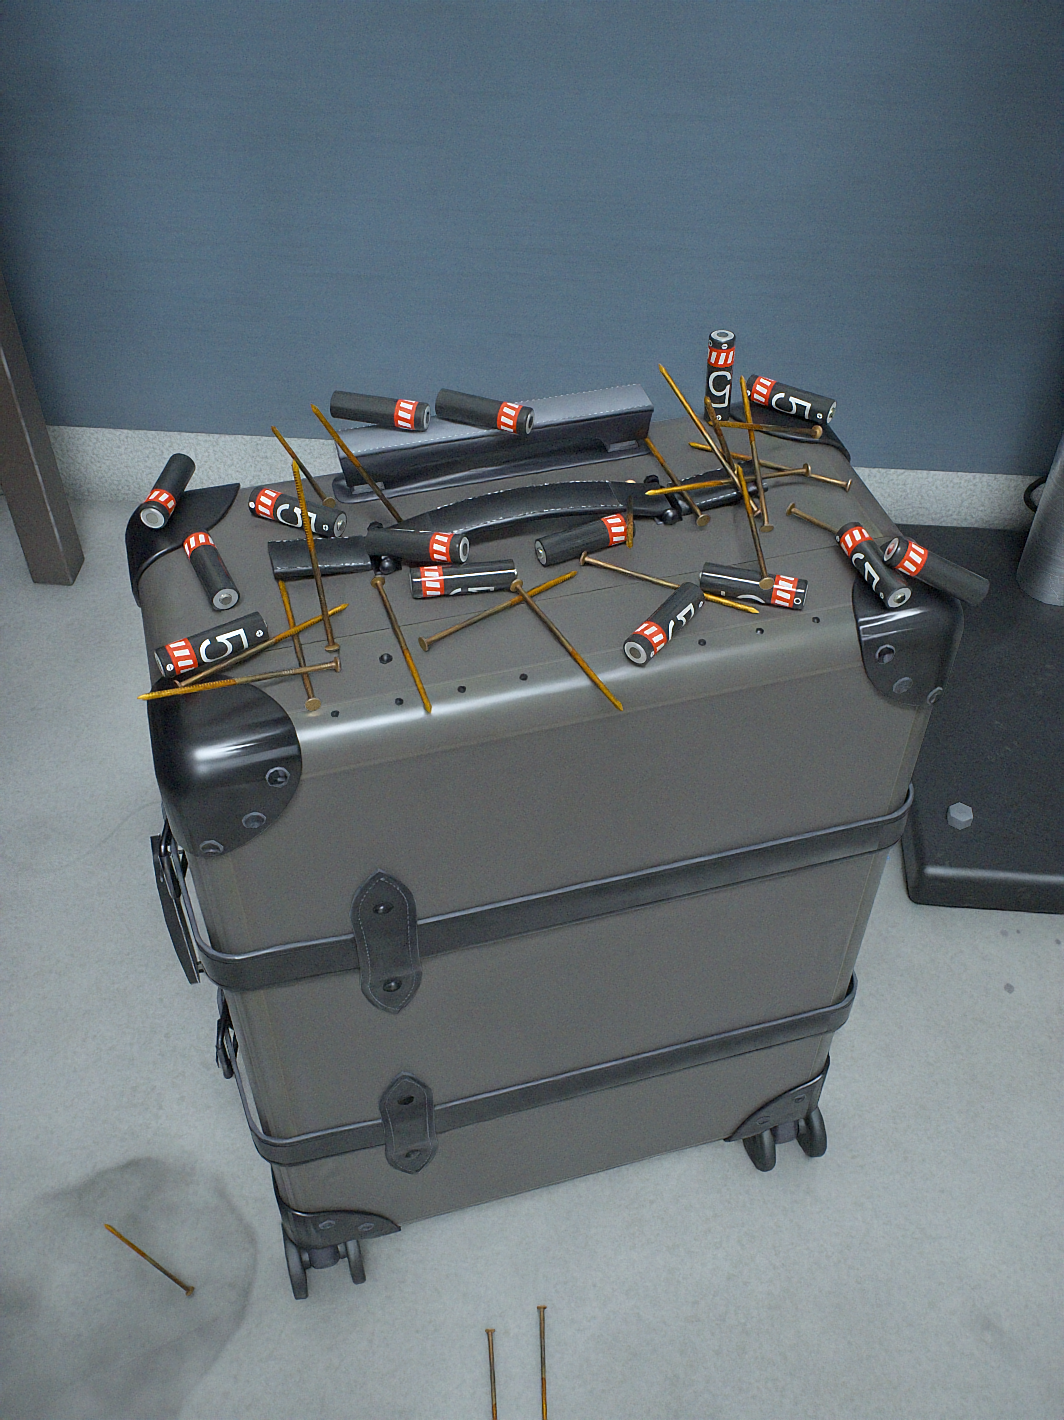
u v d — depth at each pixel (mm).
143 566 678
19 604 1478
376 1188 891
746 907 779
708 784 690
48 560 1475
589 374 1432
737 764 685
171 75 1247
